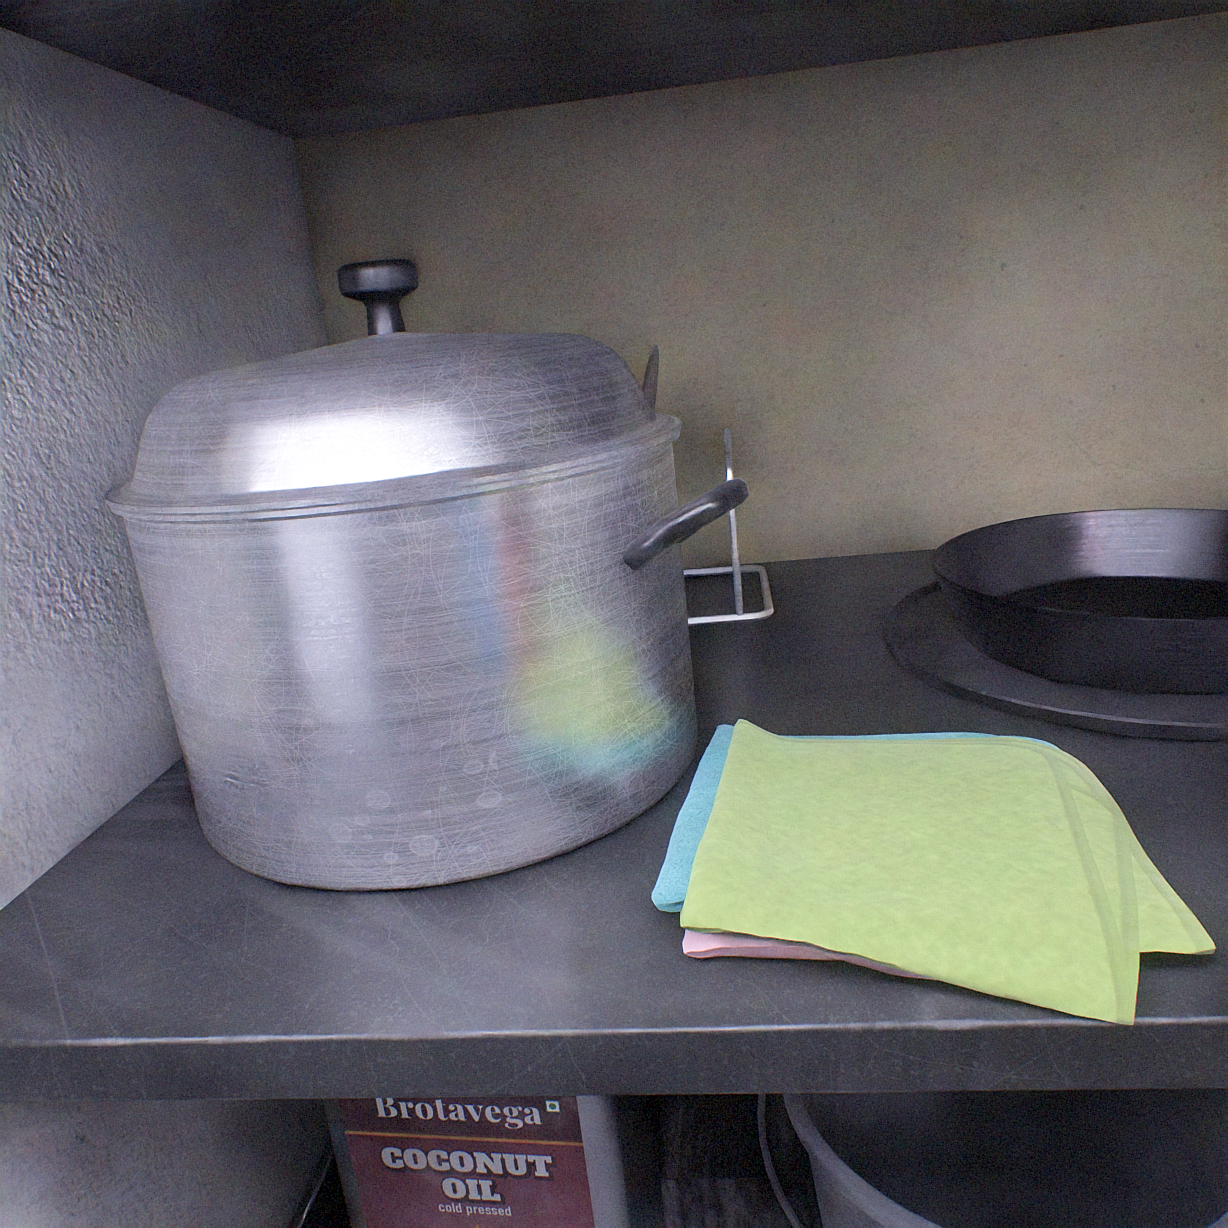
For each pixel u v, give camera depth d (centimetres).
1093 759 43.9
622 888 38.0
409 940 36.2
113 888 42.1
